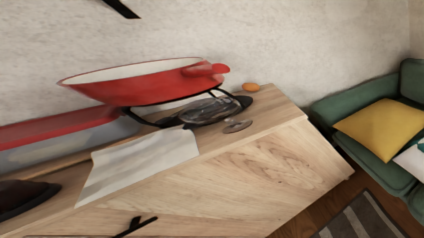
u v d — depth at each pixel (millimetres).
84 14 364
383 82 1014
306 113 897
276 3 581
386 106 851
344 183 943
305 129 500
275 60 667
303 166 574
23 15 324
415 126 746
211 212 423
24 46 338
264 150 440
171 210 357
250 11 545
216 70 350
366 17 859
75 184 290
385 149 631
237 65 591
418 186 585
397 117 757
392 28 1026
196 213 398
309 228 753
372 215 786
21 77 351
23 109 369
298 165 555
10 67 339
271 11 582
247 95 588
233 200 450
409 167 573
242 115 472
